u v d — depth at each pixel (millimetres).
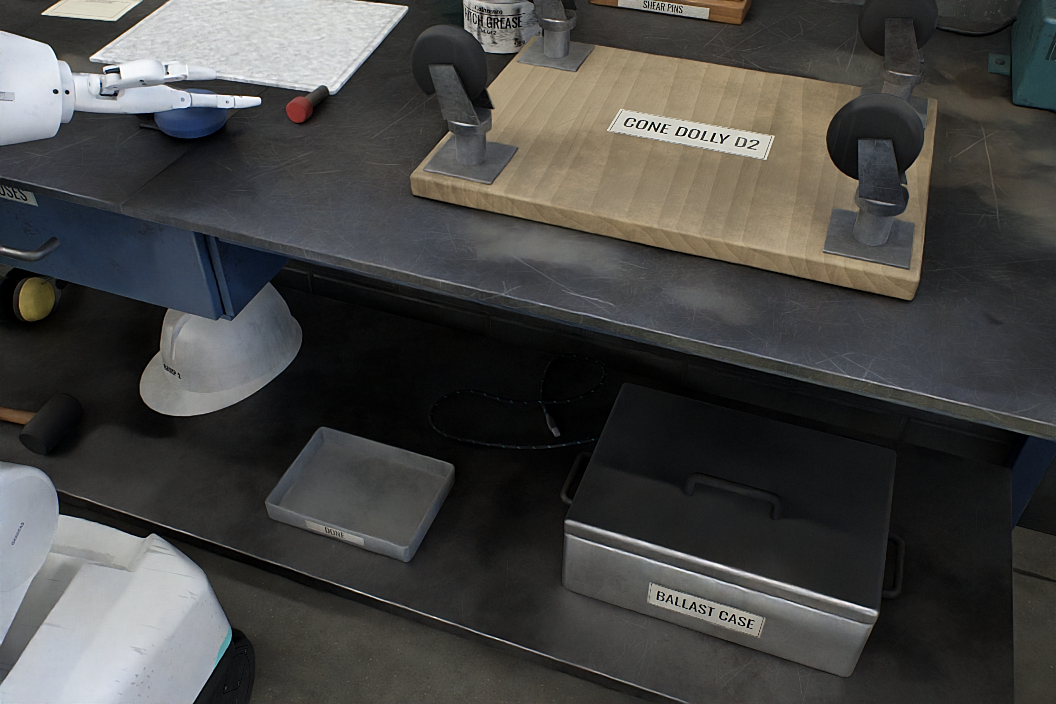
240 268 1005
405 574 1413
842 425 1725
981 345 743
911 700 1266
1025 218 877
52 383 1719
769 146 925
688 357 1754
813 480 1343
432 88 856
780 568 1231
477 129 862
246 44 1146
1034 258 830
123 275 1014
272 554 1440
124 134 990
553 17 1033
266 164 945
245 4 1238
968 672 1297
